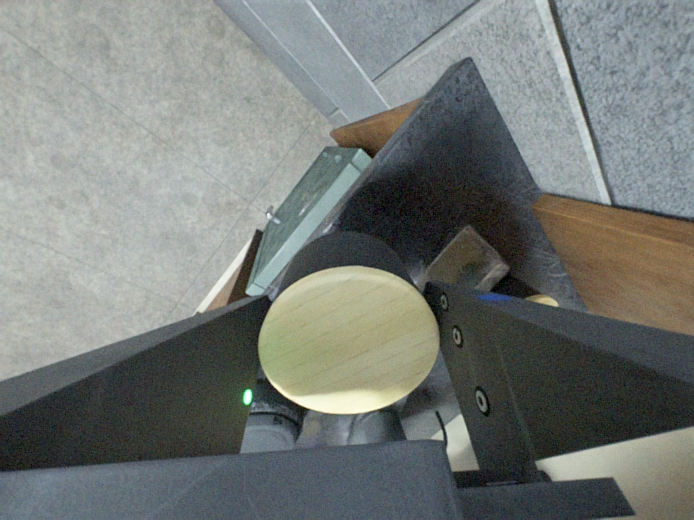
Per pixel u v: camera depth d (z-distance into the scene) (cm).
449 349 9.4
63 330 104.1
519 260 31.1
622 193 20.8
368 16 26.5
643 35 12.2
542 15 14.8
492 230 27.8
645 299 25.4
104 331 108.6
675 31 11.3
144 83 75.6
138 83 75.3
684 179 16.3
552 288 35.5
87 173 82.2
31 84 70.1
